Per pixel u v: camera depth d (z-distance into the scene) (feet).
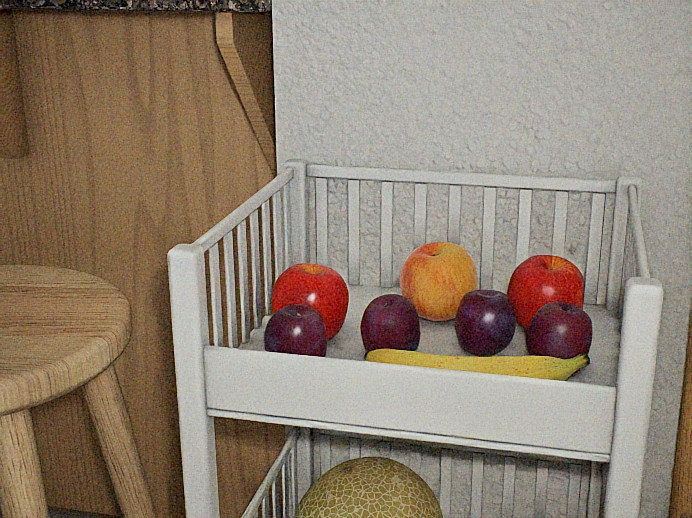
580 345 2.416
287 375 2.214
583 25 2.771
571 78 2.827
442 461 3.223
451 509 3.407
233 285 2.526
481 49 2.863
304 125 3.074
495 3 2.810
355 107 3.014
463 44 2.871
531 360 2.269
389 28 2.909
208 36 3.709
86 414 4.446
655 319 1.941
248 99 3.306
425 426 2.170
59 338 2.555
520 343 2.650
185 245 2.198
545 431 2.102
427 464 3.371
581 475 3.118
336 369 2.178
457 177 2.889
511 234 3.026
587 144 2.878
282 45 3.007
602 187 2.793
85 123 3.959
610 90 2.811
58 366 2.405
